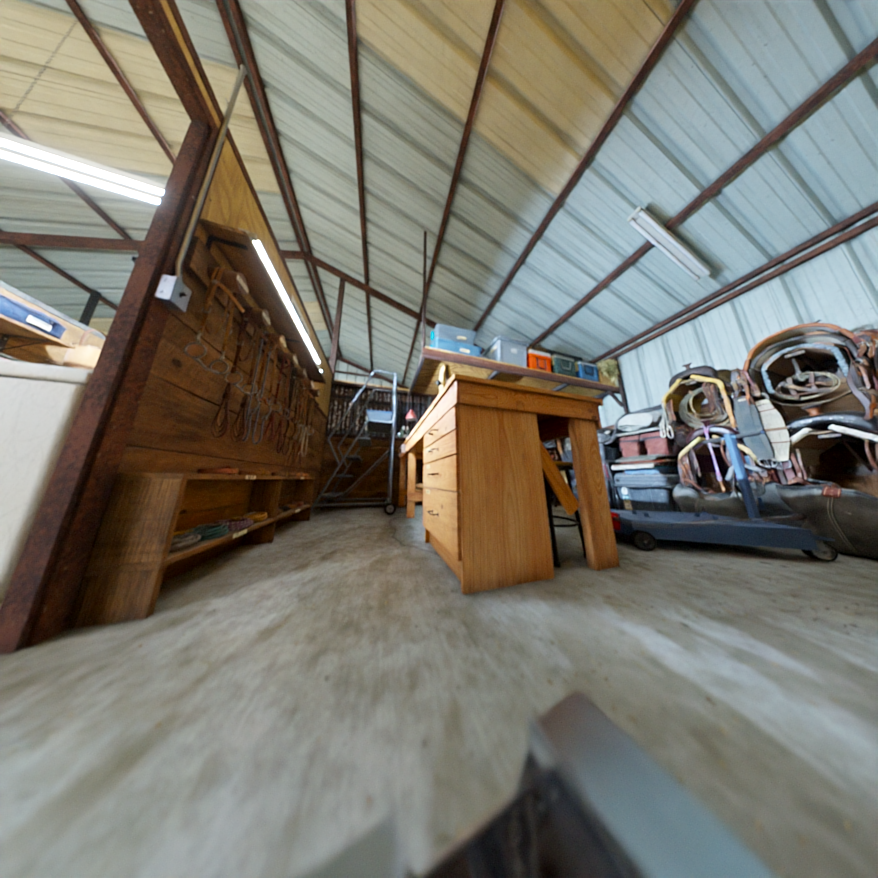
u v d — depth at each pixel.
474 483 0.828
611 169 1.874
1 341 1.571
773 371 1.761
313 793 0.266
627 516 1.411
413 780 0.278
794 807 0.257
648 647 0.502
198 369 0.892
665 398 2.305
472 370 2.820
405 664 0.452
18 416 0.610
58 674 0.425
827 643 0.518
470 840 0.180
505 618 0.604
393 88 1.843
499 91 1.700
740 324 2.271
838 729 0.338
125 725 0.338
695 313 2.555
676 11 1.267
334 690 0.396
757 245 2.019
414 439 1.862
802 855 0.224
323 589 0.757
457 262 2.992
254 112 2.176
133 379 0.661
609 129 1.702
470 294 3.375
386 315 4.391
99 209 2.480
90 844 0.228
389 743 0.317
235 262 1.018
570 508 0.977
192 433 0.882
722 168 1.707
